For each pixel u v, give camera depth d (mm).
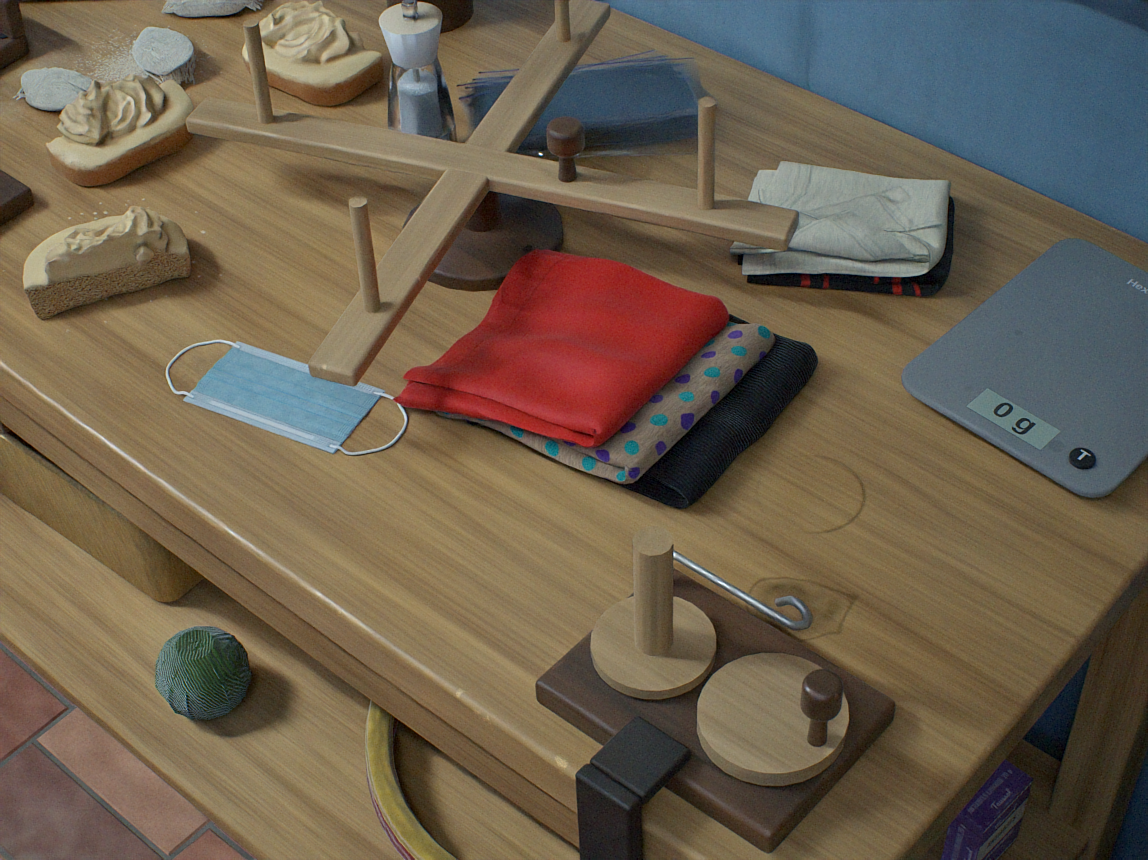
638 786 985
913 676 1068
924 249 1303
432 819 1713
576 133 1268
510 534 1162
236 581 1317
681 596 1094
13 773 1986
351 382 1171
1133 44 1266
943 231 1321
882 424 1220
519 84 1394
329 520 1176
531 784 1169
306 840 1700
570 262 1319
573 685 1049
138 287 1346
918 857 1012
